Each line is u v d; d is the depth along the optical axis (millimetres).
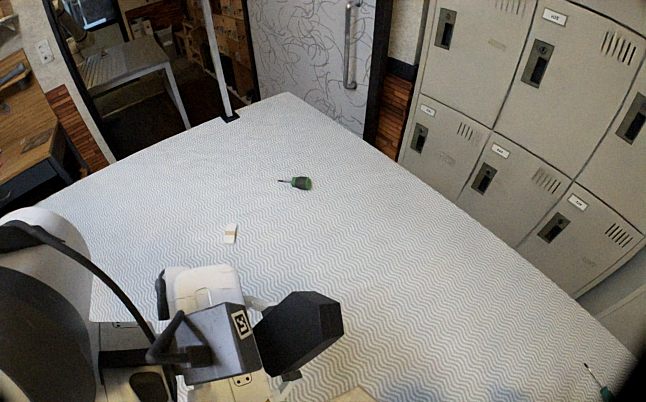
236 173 777
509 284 478
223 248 592
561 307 410
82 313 104
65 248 107
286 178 755
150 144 2256
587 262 545
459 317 445
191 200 703
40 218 130
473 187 847
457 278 508
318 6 959
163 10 3610
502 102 642
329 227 629
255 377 209
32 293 69
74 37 1936
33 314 61
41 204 689
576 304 404
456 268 526
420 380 368
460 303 466
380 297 495
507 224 779
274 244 599
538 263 709
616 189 429
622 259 436
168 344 151
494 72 624
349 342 433
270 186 734
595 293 534
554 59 470
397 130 1065
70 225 158
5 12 583
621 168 405
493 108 674
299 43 1177
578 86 444
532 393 299
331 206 676
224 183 748
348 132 908
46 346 59
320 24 1003
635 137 351
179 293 230
